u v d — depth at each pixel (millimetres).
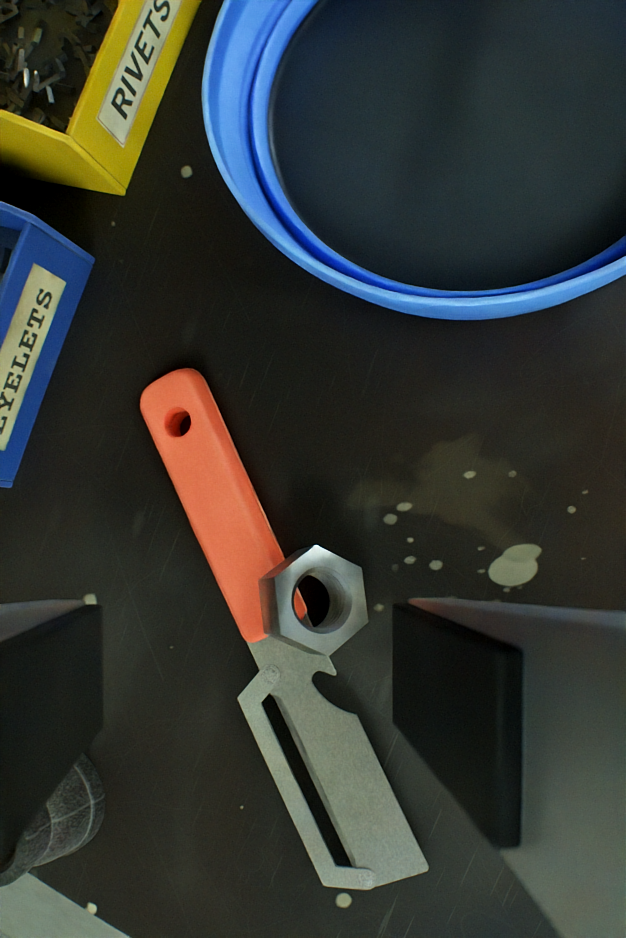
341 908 216
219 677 234
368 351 230
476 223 218
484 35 221
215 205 250
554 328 215
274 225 222
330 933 216
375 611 222
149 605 243
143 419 250
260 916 223
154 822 236
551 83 213
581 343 212
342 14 239
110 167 247
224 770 231
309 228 234
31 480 261
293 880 221
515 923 201
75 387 259
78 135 225
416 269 223
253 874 225
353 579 210
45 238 232
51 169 254
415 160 224
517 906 201
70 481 256
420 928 208
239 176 225
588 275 178
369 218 228
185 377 232
